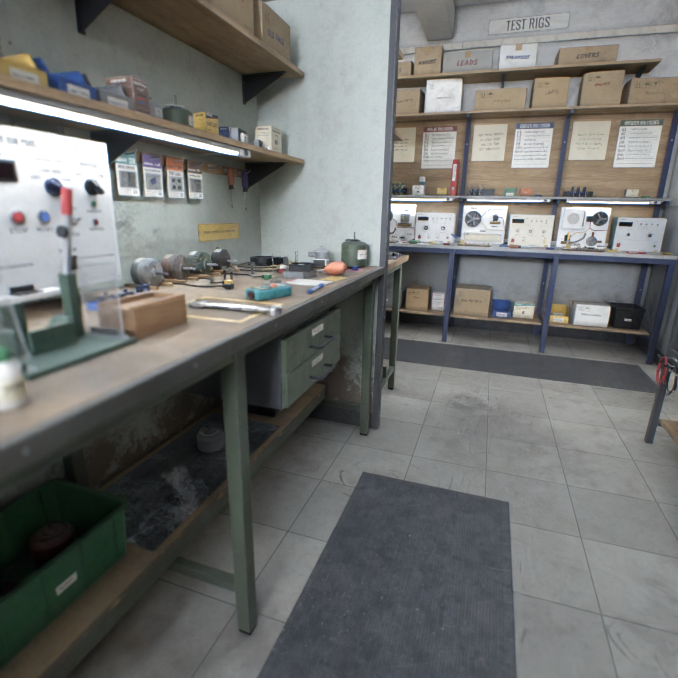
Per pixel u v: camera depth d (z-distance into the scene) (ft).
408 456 6.622
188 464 4.841
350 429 7.415
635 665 3.540
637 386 9.484
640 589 4.285
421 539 4.917
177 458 4.952
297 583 4.311
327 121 6.341
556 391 9.175
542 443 7.062
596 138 11.637
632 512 5.423
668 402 8.712
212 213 5.878
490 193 12.827
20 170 2.949
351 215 6.595
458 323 14.288
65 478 4.146
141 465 4.800
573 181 12.091
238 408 3.126
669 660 3.580
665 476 6.194
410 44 12.582
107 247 3.713
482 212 12.541
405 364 10.653
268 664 3.510
